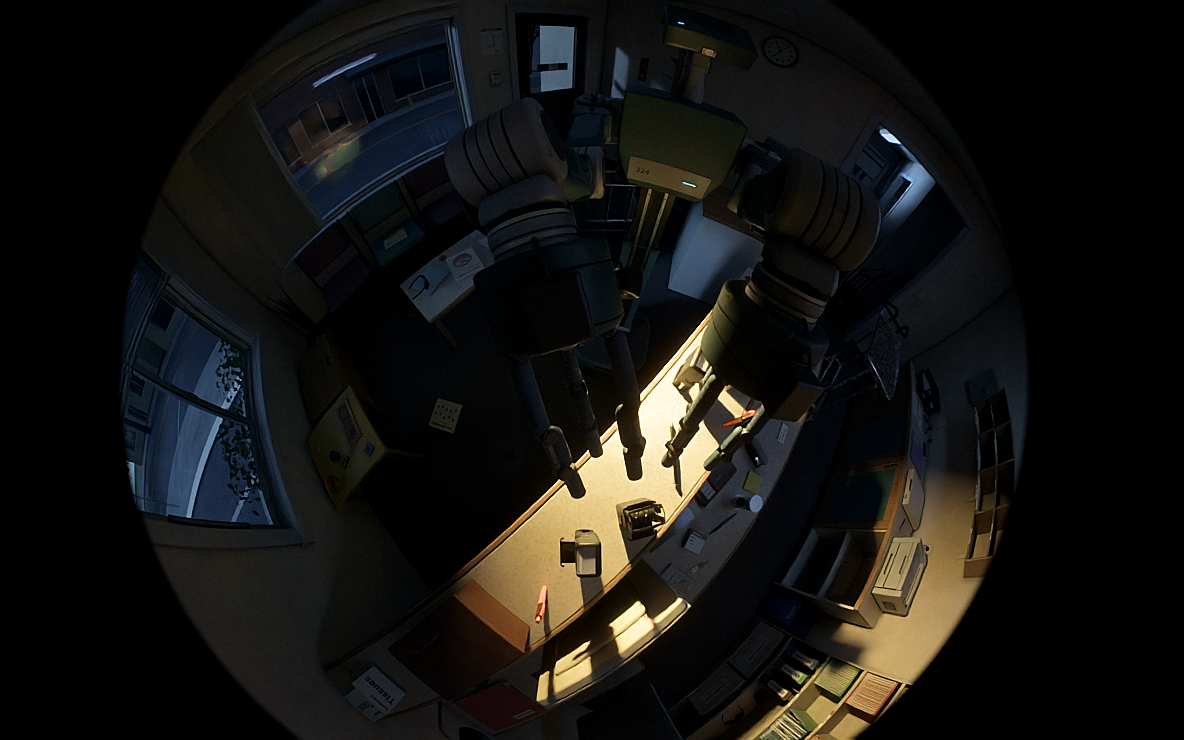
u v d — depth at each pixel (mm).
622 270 219
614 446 539
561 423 1628
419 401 1640
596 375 1657
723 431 555
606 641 359
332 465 978
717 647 1031
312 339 1787
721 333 173
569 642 418
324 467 968
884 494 777
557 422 1630
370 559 901
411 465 1478
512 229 139
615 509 491
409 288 1479
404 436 1545
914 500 554
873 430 1186
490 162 122
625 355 180
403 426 1569
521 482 1487
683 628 1124
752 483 805
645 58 1322
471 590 378
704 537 729
